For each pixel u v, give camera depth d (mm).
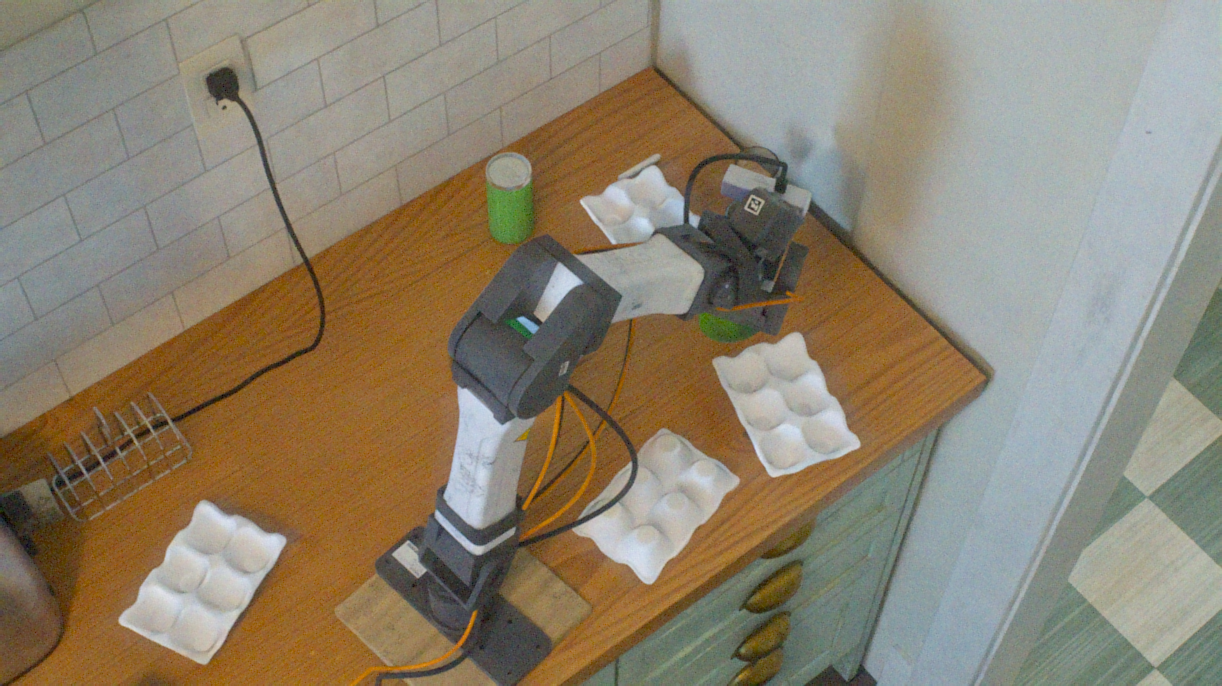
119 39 1570
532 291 1444
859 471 1847
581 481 1832
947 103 1741
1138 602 2757
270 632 1723
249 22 1668
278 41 1714
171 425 1785
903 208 1913
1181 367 3031
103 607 1734
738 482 1830
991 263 1826
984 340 1917
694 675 2141
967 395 1914
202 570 1742
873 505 2136
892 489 2117
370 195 1993
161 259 1826
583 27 2037
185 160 1745
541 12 1964
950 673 2397
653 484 1801
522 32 1967
